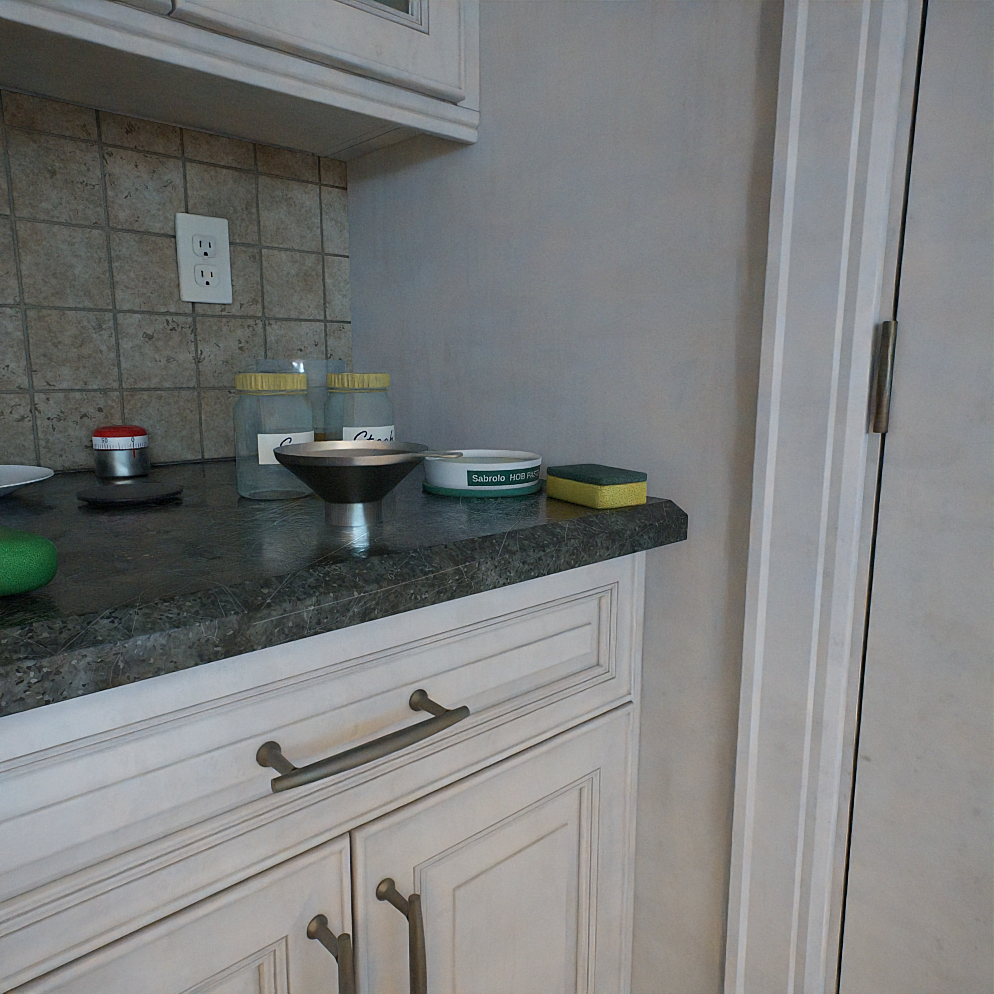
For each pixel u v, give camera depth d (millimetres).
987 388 574
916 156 593
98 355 986
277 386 773
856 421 637
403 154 1078
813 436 659
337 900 586
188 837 502
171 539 611
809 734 695
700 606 787
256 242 1105
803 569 679
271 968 555
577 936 816
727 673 772
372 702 582
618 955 858
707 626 784
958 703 613
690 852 833
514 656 681
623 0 779
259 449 774
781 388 674
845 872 706
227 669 504
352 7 797
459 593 588
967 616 601
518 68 896
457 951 680
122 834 475
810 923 718
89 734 447
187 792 493
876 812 673
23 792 436
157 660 439
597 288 843
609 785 807
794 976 736
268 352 1138
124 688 460
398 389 1150
